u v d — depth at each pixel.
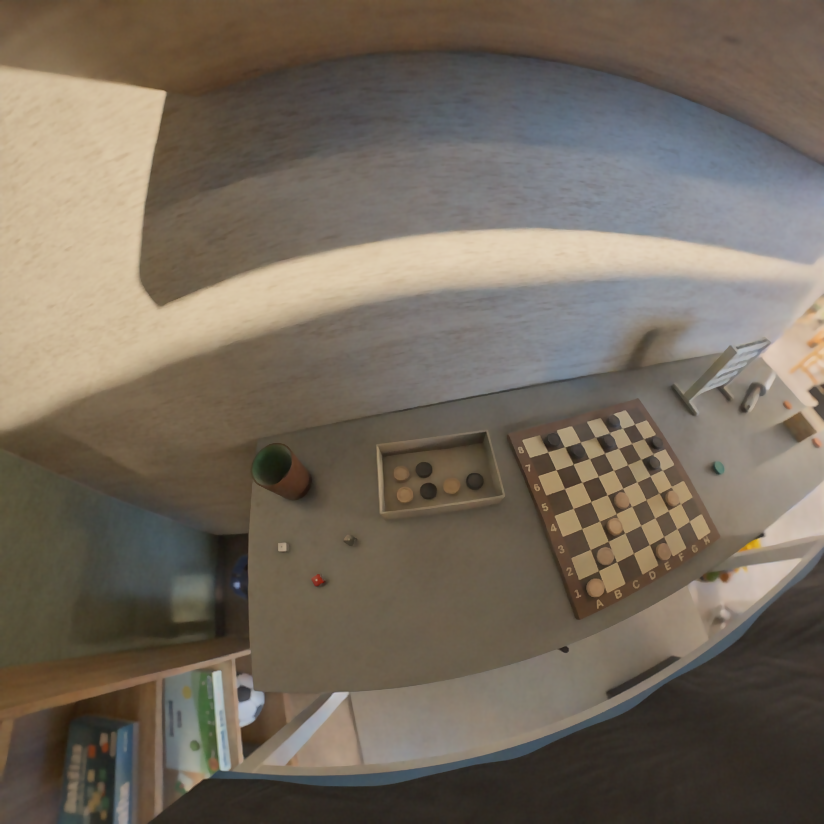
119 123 0.109
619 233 0.298
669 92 0.145
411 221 0.265
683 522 0.367
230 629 0.980
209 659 0.553
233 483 0.707
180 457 0.545
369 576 0.386
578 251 0.321
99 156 0.119
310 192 0.217
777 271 0.359
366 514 0.443
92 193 0.138
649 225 0.286
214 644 0.766
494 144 0.203
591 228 0.291
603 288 0.380
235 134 0.152
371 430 0.535
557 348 0.490
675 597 0.768
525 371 0.533
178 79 0.080
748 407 0.483
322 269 0.292
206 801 0.143
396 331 0.396
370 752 0.577
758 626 0.230
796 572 0.295
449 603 0.358
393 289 0.336
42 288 0.175
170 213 0.185
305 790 0.183
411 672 0.303
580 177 0.234
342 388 0.475
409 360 0.451
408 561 0.397
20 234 0.127
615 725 0.205
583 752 0.180
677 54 0.073
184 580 0.869
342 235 0.264
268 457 0.437
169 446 0.501
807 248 0.303
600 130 0.187
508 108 0.173
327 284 0.310
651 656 0.665
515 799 0.147
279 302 0.313
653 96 0.151
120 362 0.300
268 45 0.079
